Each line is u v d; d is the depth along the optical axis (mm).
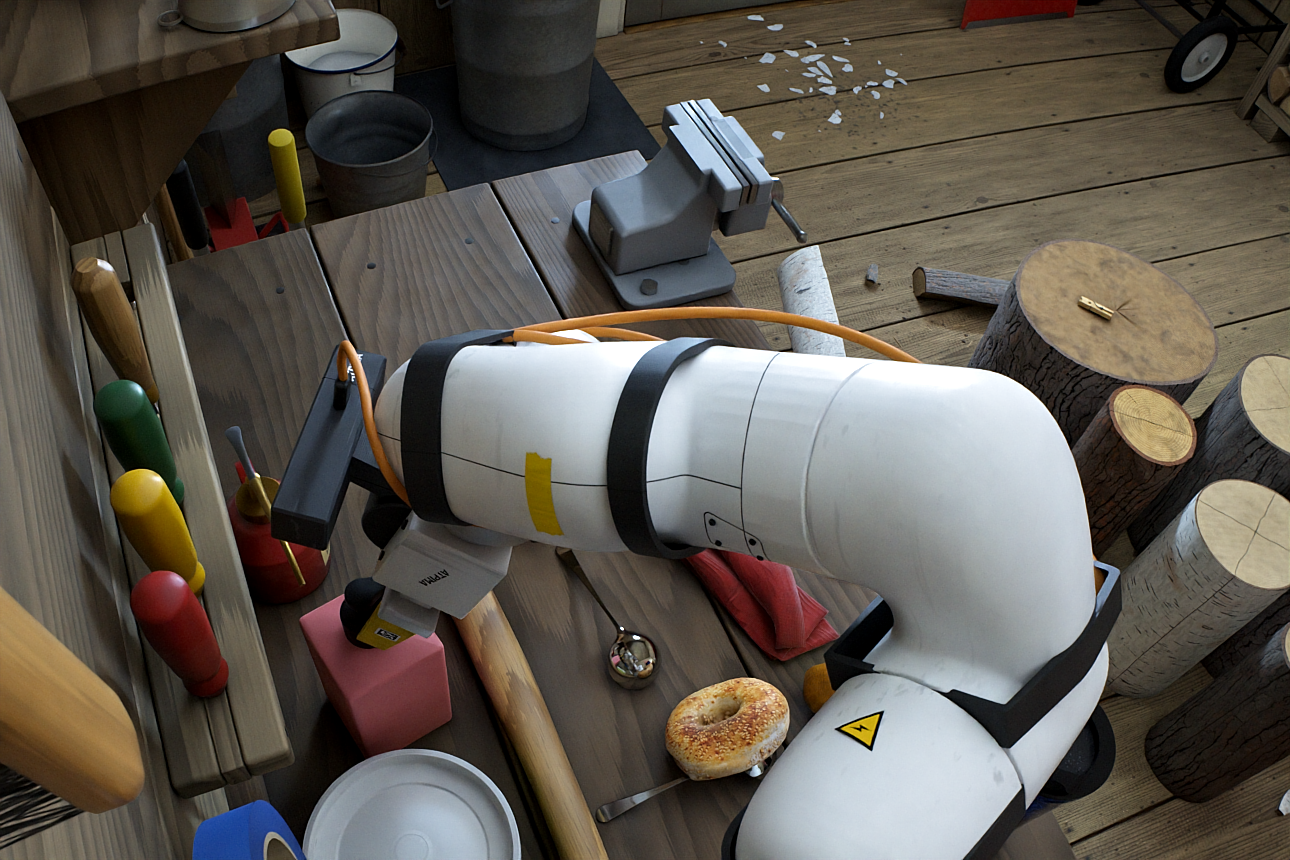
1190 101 2629
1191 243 2339
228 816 422
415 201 1082
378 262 1038
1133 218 2373
